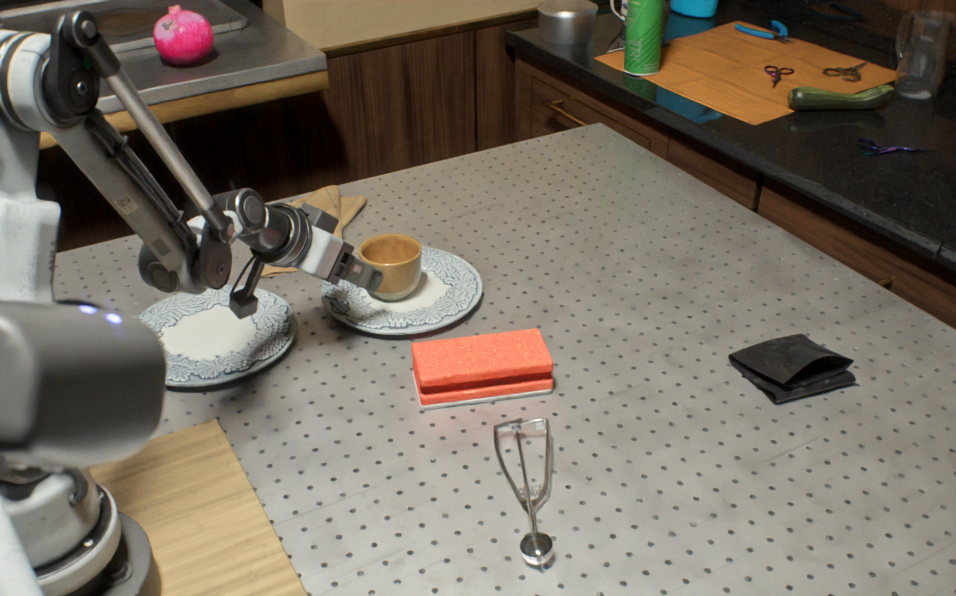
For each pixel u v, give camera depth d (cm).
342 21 185.2
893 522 91.7
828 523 91.7
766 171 147.6
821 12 195.8
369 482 97.0
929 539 89.8
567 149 163.3
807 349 109.6
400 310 120.9
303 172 195.0
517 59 203.5
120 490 94.7
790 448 100.5
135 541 83.1
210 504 93.0
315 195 146.6
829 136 153.1
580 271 130.3
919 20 177.4
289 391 109.4
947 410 105.3
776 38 193.1
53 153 167.8
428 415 105.6
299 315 122.2
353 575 87.1
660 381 110.1
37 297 68.9
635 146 164.0
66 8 187.8
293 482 97.1
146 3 190.2
